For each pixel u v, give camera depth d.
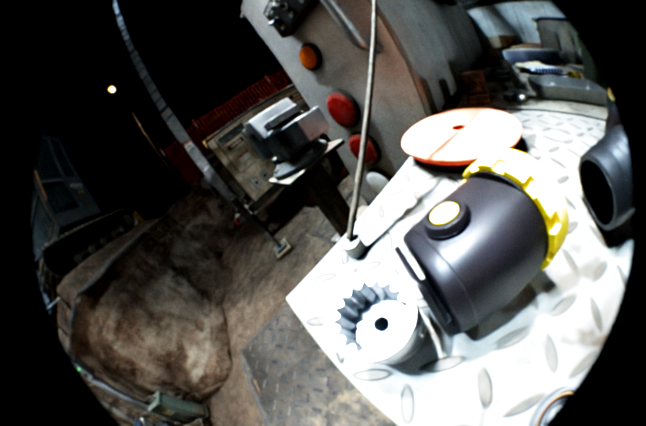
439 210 0.065
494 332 0.054
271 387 0.707
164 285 1.247
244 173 1.829
